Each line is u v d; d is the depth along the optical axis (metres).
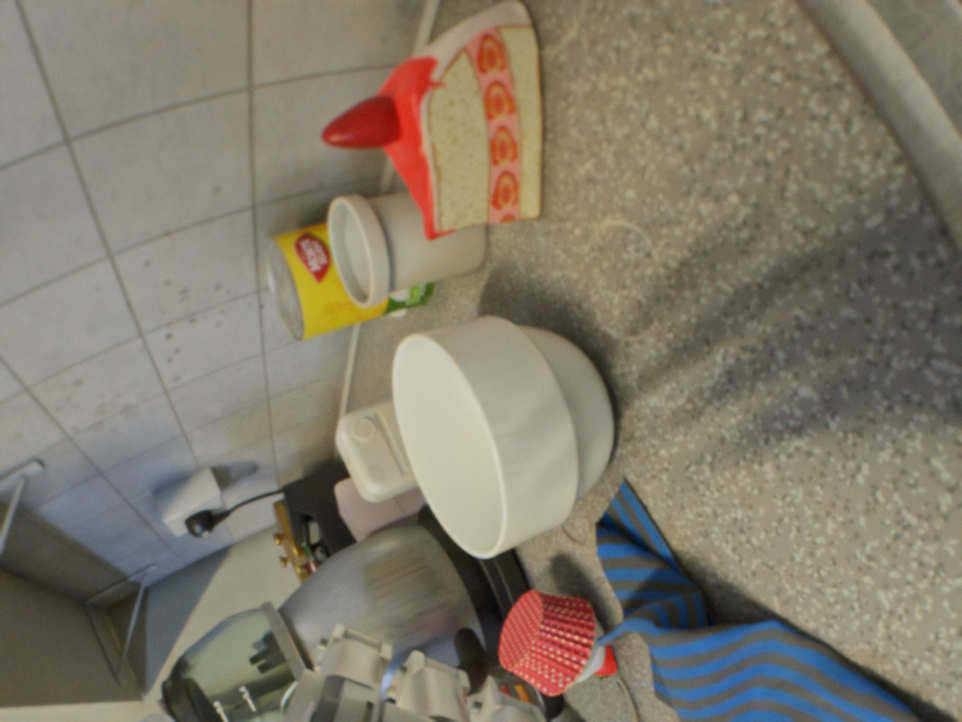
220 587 1.041
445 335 0.237
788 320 0.171
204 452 0.625
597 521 0.336
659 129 0.160
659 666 0.279
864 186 0.119
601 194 0.203
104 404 0.424
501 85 0.177
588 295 0.248
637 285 0.220
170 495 0.656
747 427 0.215
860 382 0.161
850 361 0.160
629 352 0.248
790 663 0.255
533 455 0.246
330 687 0.104
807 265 0.152
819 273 0.150
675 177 0.170
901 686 0.207
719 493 0.249
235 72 0.189
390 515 0.569
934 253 0.115
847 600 0.214
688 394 0.232
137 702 0.960
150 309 0.345
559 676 0.382
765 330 0.181
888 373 0.151
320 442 0.780
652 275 0.210
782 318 0.173
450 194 0.210
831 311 0.155
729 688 0.278
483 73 0.169
